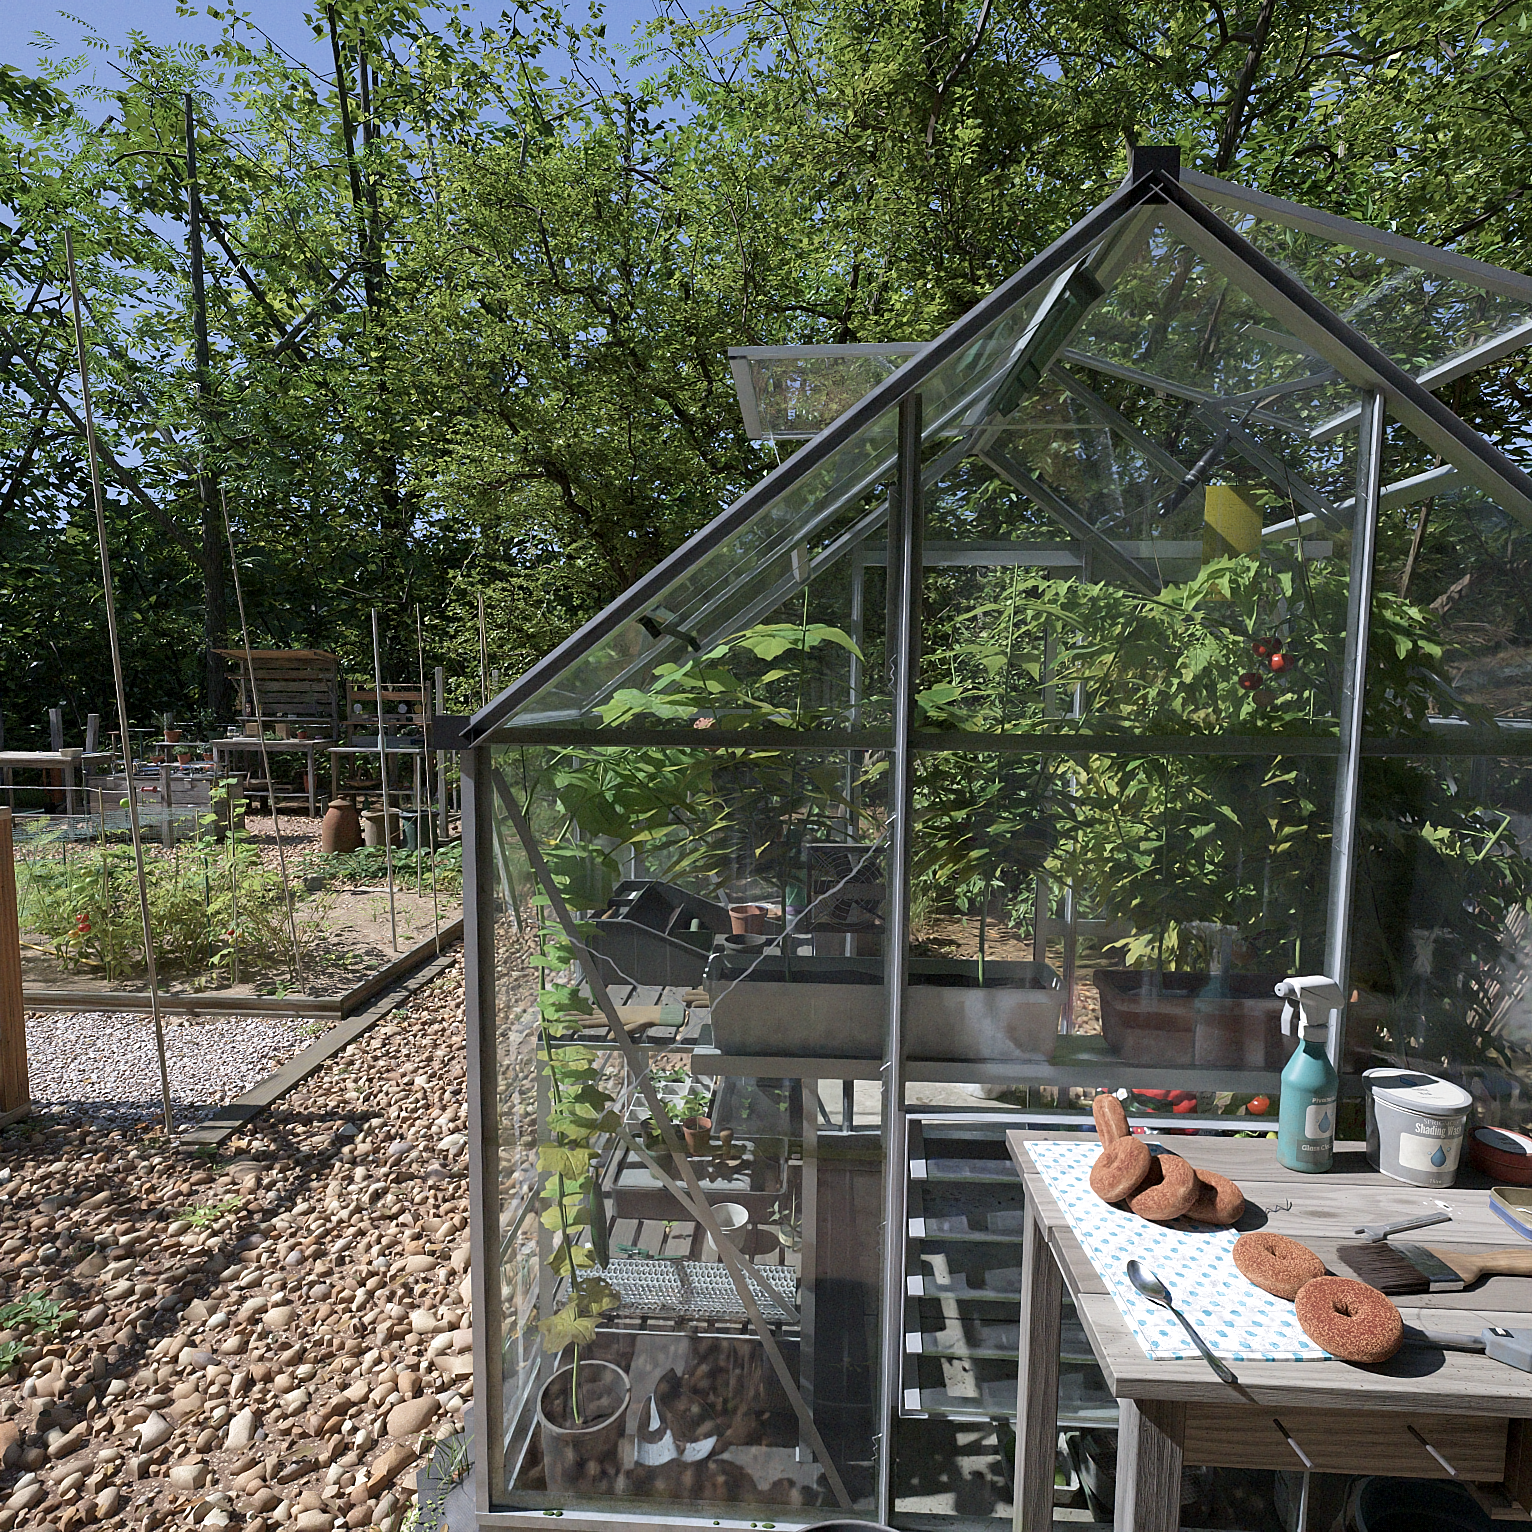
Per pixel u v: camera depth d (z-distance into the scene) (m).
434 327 5.640
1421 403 1.187
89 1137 2.755
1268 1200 1.072
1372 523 1.193
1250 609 1.396
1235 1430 0.824
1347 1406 0.786
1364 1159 1.168
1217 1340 0.835
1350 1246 0.961
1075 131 5.369
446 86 11.273
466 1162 2.627
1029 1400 1.217
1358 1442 0.819
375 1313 2.007
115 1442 1.674
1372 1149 1.146
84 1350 1.896
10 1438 1.657
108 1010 3.796
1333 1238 0.998
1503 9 3.643
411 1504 1.553
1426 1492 1.142
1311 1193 1.088
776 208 7.652
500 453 5.801
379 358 11.881
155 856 7.205
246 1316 1.981
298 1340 1.938
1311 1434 0.820
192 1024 3.720
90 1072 3.217
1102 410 1.797
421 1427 1.709
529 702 1.286
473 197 5.065
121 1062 3.303
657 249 6.259
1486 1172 1.131
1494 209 4.419
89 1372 1.828
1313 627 1.468
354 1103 3.034
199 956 4.355
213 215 11.703
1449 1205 1.065
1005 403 1.755
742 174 4.611
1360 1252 0.952
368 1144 2.733
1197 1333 0.844
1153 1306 0.879
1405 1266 0.928
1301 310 1.163
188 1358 1.861
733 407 5.374
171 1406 1.759
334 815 7.280
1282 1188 1.098
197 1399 1.758
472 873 1.303
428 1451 1.566
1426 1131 1.092
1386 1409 0.784
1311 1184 1.107
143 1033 3.573
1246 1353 0.819
